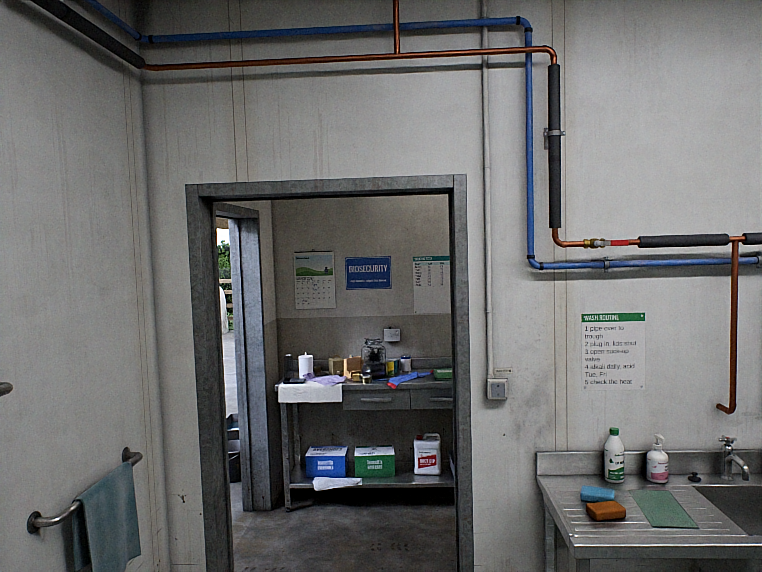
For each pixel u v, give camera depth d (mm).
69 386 1738
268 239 4160
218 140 2257
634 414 2252
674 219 2188
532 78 2176
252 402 3982
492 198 2218
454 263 2283
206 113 2251
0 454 1445
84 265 1834
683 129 2161
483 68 2161
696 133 2160
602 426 2262
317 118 2230
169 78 2248
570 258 2220
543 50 2066
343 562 3345
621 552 1737
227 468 2506
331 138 2233
